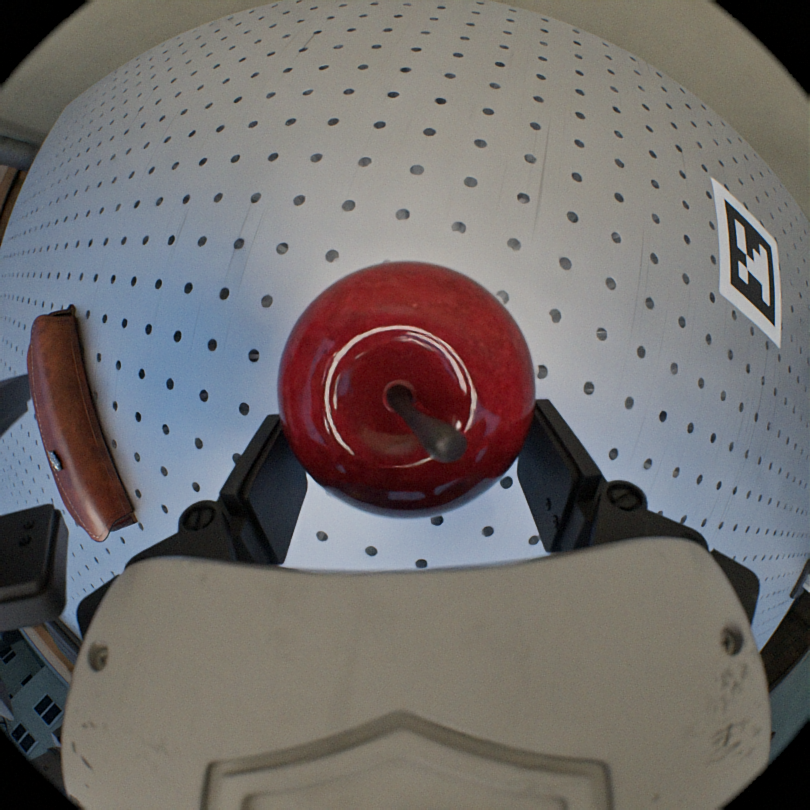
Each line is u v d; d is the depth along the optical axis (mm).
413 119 122
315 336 75
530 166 123
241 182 132
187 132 127
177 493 159
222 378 147
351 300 74
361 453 76
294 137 127
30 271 149
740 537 139
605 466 140
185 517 65
